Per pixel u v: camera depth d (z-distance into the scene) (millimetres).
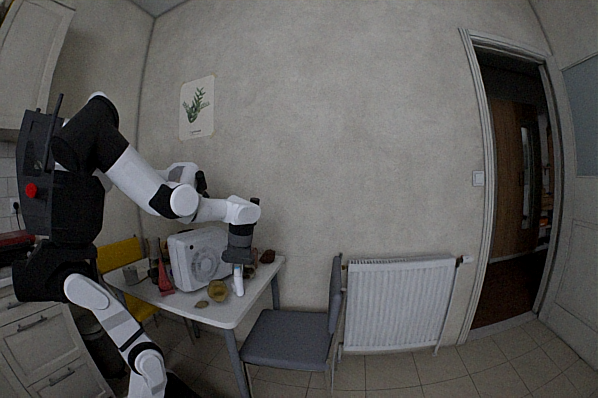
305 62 1150
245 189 1264
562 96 631
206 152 1316
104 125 319
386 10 1014
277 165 1213
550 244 859
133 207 1440
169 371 785
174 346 1178
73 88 845
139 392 415
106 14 919
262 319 977
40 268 260
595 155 410
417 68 1006
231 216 634
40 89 480
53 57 500
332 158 1144
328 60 1120
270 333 864
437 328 942
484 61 2040
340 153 1133
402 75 1030
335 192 1148
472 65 900
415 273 970
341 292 636
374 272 1022
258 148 1234
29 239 430
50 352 313
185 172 784
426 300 956
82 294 344
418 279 969
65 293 305
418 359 977
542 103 1858
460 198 988
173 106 1373
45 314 371
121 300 787
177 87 1361
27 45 322
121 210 1320
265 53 1201
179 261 734
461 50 922
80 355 456
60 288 304
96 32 896
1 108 282
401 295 989
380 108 1072
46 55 456
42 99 503
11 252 327
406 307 988
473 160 958
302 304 1218
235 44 1245
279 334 856
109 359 723
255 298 761
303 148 1176
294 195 1199
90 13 779
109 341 788
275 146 1211
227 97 1268
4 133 347
